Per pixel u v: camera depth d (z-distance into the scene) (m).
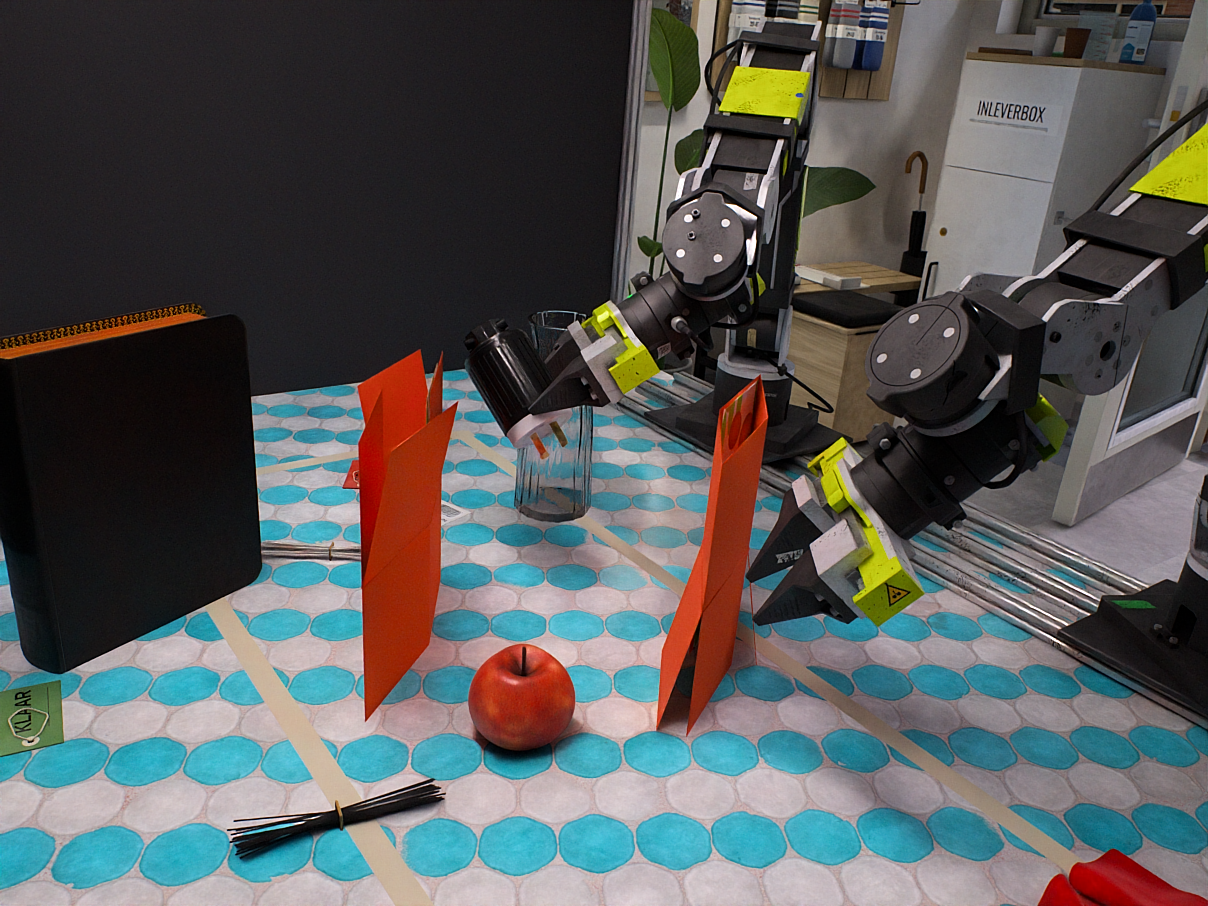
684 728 0.723
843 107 3.562
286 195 1.214
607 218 1.505
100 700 0.702
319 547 0.910
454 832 0.612
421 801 0.622
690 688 0.769
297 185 1.218
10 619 0.784
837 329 3.020
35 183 1.057
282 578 0.873
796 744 0.716
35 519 0.676
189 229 1.163
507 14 1.296
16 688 0.705
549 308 1.502
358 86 1.218
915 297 3.907
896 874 0.608
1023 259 3.235
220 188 1.167
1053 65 3.128
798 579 0.595
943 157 3.972
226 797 0.624
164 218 1.143
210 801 0.620
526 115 1.364
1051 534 2.748
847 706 0.763
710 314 0.801
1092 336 0.555
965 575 0.933
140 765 0.645
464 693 0.741
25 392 0.646
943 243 3.473
